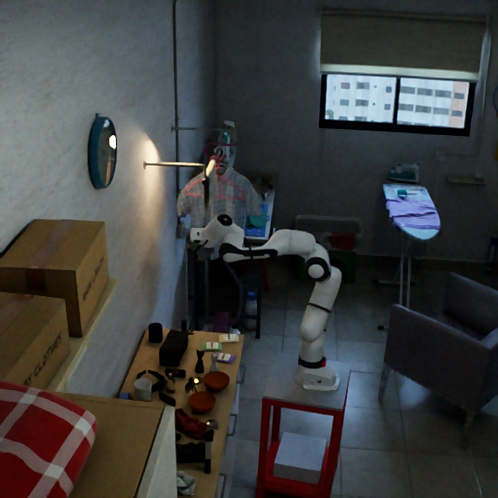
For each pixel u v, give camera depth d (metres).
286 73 5.402
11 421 0.943
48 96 1.952
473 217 5.627
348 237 5.479
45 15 1.871
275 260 6.115
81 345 1.627
